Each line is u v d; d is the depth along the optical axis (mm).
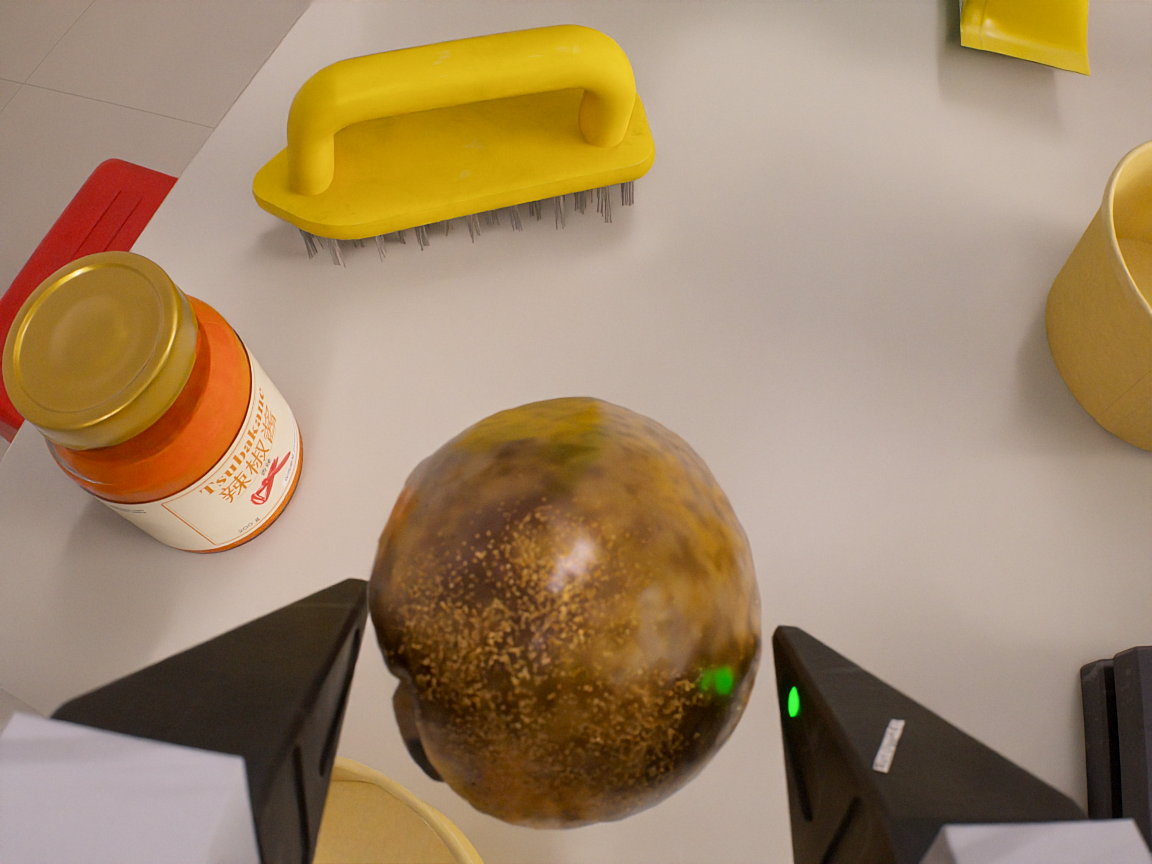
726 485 329
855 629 306
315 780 104
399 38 425
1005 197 378
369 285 367
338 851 274
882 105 400
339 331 359
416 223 343
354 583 135
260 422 287
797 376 345
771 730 294
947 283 361
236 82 1427
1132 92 406
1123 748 258
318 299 366
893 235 371
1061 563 312
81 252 738
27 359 238
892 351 349
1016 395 340
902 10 427
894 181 382
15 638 312
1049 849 74
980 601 308
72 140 1398
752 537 321
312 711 100
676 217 376
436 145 349
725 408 341
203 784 69
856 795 97
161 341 237
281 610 121
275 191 343
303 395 348
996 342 349
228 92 1419
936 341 350
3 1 1581
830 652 131
